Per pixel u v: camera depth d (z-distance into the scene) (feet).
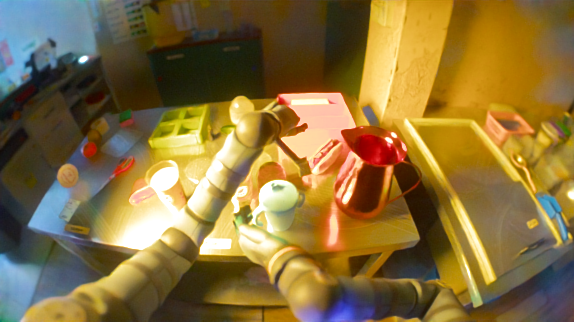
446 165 2.473
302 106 2.814
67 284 3.450
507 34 2.493
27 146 3.641
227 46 5.925
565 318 1.833
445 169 2.425
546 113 3.539
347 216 1.844
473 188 2.111
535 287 2.800
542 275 2.925
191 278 3.413
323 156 2.186
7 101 3.725
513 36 2.489
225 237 1.736
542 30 2.232
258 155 1.207
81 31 5.641
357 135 1.603
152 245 1.000
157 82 6.421
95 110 6.603
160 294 0.798
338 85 7.832
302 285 0.744
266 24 6.363
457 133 2.947
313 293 0.703
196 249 1.212
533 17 2.135
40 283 3.251
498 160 2.476
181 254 1.131
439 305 0.785
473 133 2.945
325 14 6.165
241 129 1.145
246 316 3.491
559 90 3.025
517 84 3.121
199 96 6.874
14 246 3.645
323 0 5.870
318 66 7.354
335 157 2.220
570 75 2.679
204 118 2.766
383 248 1.660
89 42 5.988
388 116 3.195
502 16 2.306
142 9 5.587
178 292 3.208
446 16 2.136
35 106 3.820
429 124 3.116
